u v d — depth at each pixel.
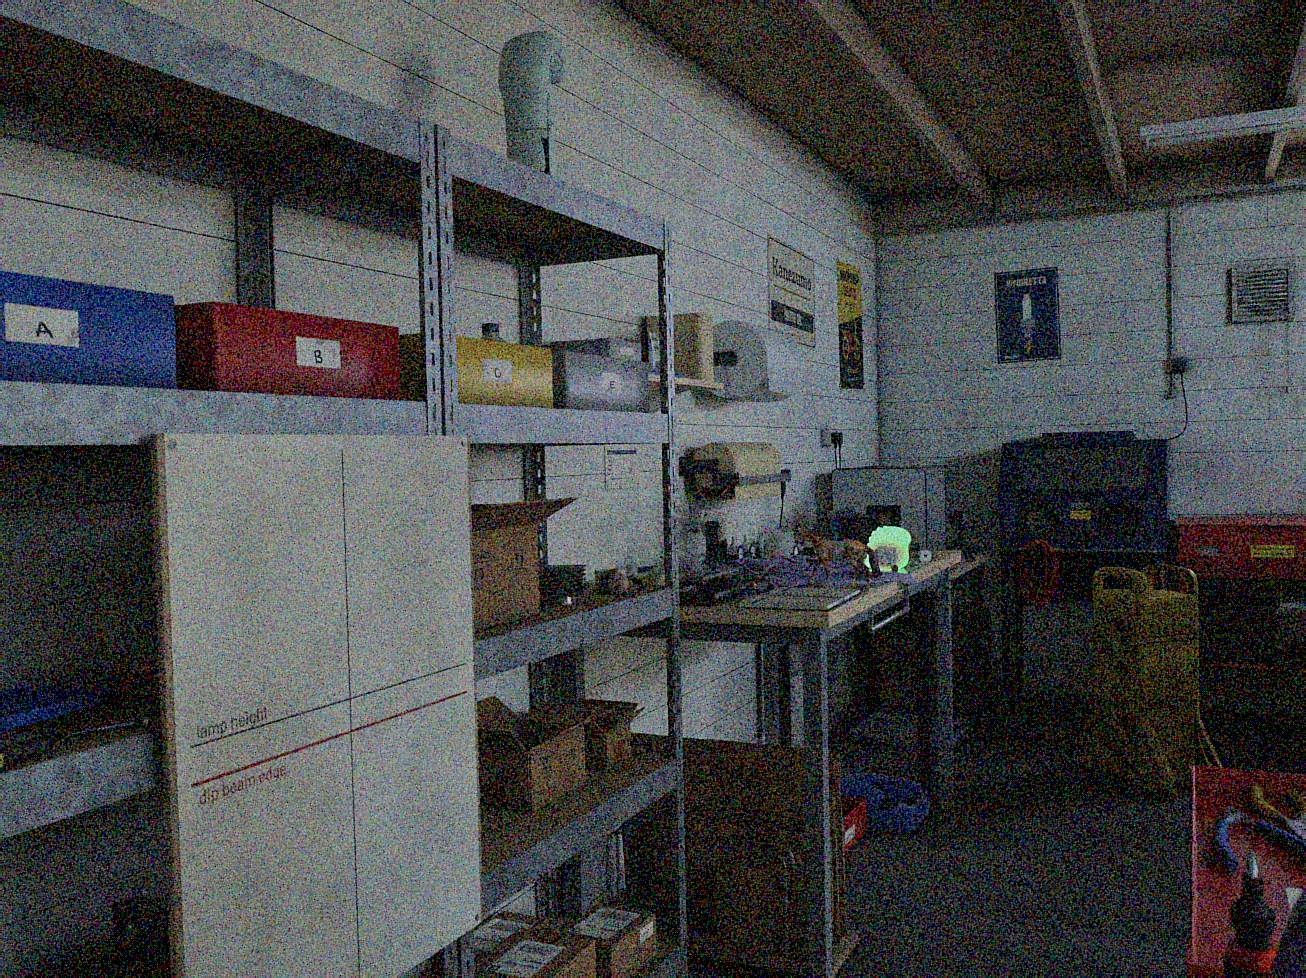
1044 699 5.623
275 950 1.448
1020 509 5.124
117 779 1.272
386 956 1.646
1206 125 4.047
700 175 3.802
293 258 2.079
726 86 4.054
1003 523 5.158
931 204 5.759
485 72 2.649
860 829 3.664
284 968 1.462
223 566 1.376
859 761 4.589
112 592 1.724
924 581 3.622
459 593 1.818
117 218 1.737
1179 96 4.248
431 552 1.752
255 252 1.978
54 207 1.640
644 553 3.394
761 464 3.791
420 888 1.720
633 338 3.338
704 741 2.951
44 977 1.354
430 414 1.797
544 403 2.190
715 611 2.653
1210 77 4.032
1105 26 3.518
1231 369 5.201
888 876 3.347
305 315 1.609
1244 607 4.819
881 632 5.559
